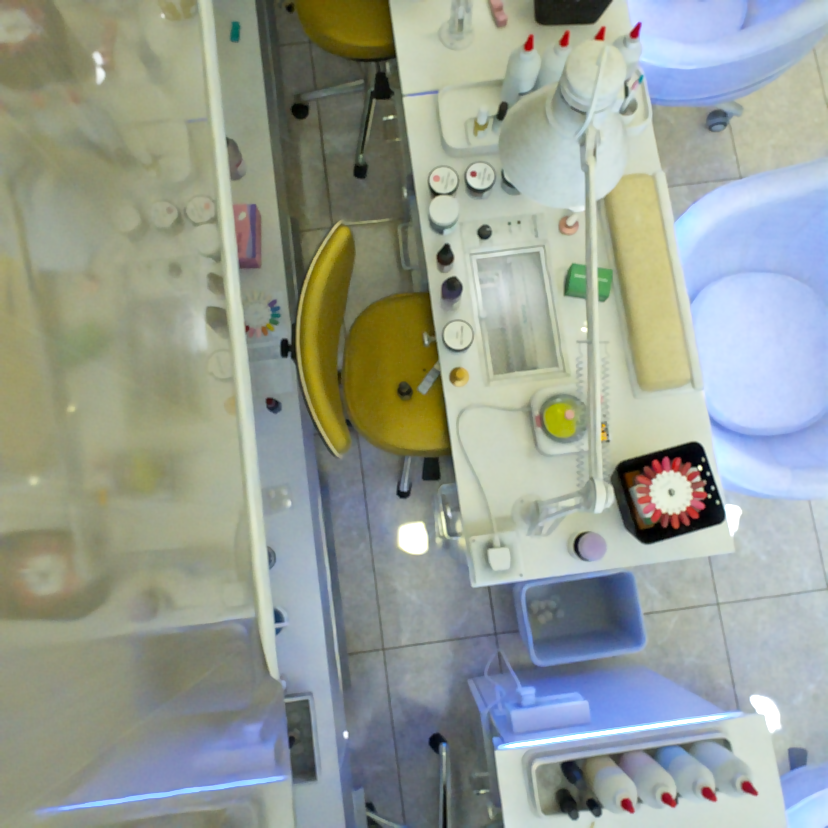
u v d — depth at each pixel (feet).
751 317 5.278
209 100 1.220
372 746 6.470
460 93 4.574
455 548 5.657
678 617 6.650
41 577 0.430
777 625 6.644
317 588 5.333
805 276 5.498
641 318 4.267
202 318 0.915
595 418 2.818
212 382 0.925
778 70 5.319
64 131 0.550
